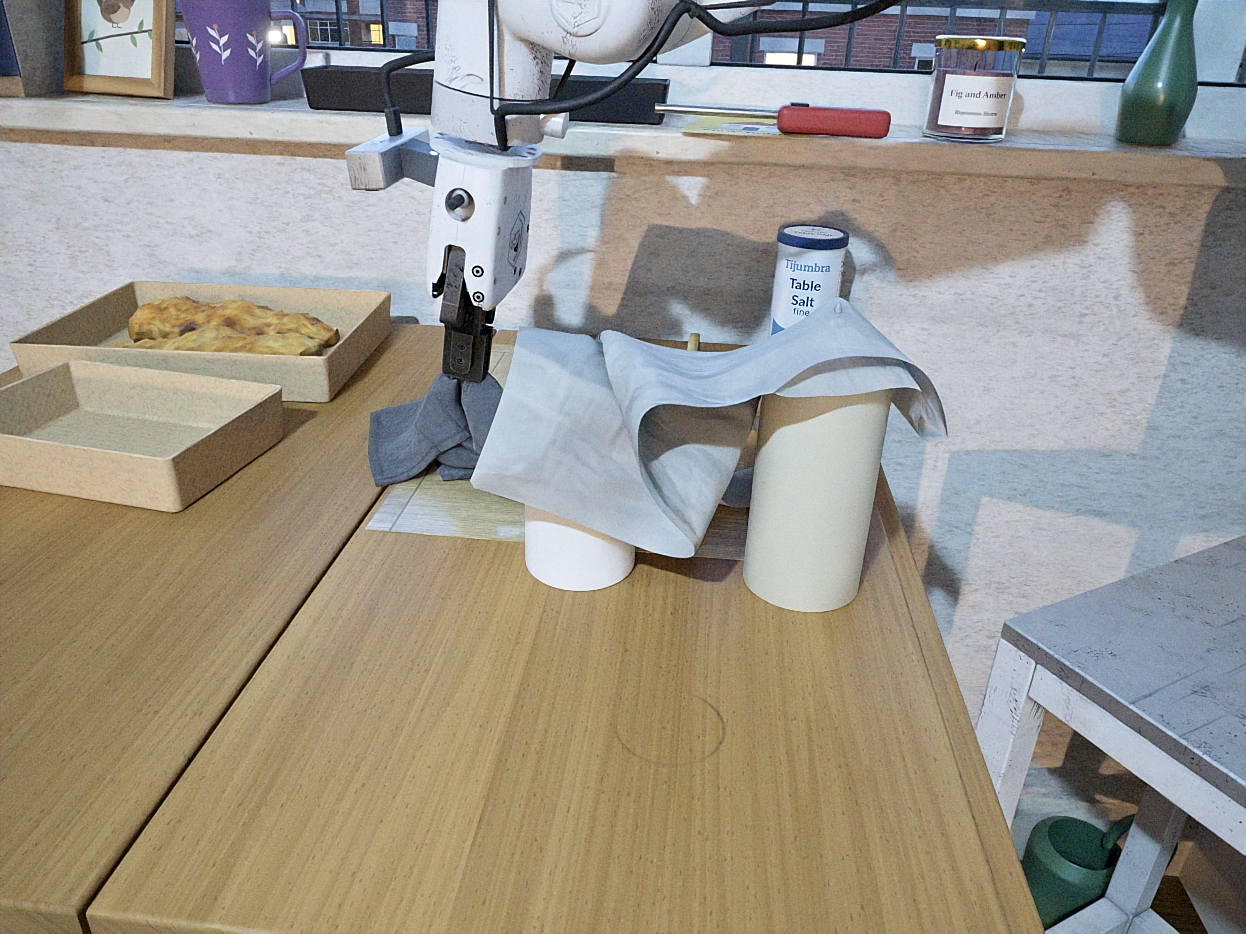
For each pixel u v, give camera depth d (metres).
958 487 1.083
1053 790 1.266
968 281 0.979
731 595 0.566
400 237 1.020
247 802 0.408
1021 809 1.267
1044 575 1.123
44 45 1.017
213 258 1.053
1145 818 0.952
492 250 0.612
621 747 0.446
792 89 1.034
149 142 1.002
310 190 1.007
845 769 0.438
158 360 0.798
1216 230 0.932
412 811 0.407
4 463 0.647
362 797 0.413
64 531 0.608
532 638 0.521
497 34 0.557
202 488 0.651
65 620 0.522
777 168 0.948
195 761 0.429
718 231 0.982
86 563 0.575
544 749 0.443
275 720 0.455
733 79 1.035
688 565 0.595
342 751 0.438
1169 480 1.053
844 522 0.527
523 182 0.637
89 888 0.367
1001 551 1.114
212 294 0.984
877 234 0.967
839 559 0.538
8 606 0.532
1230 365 0.989
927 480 1.083
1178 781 0.584
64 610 0.531
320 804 0.408
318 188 1.006
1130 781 1.246
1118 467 1.053
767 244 0.983
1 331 1.121
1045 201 0.936
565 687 0.484
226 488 0.668
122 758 0.429
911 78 1.017
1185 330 0.978
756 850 0.394
